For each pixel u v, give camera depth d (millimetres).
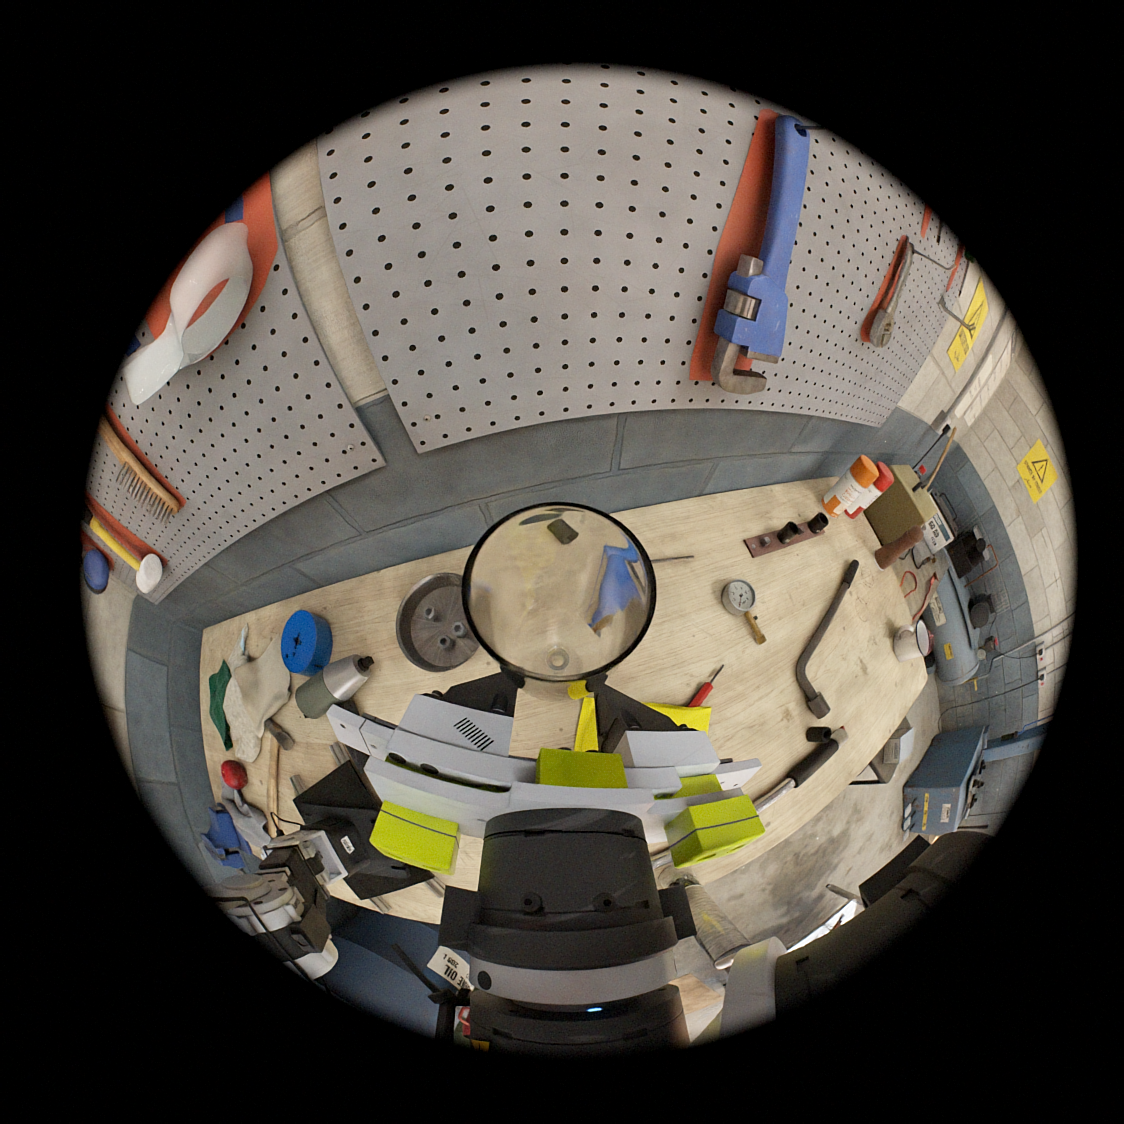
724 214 88
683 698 368
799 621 417
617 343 211
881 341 161
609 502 483
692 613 426
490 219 88
